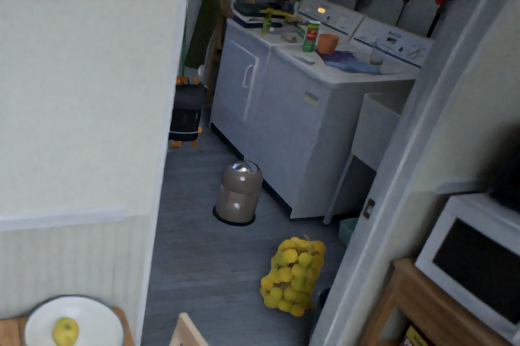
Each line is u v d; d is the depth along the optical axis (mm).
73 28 1117
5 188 1304
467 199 1509
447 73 1426
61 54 1143
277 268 2593
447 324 1547
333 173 3174
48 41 1122
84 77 1183
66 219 1383
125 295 1603
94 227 1430
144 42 1165
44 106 1203
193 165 3936
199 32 4443
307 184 3182
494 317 1438
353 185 3261
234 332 2528
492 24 1323
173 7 1135
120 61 1179
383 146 2743
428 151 1516
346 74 2915
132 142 1303
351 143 3071
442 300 1554
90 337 1454
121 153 1314
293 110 3188
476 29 1354
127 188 1378
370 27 3321
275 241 3163
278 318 2620
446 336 1555
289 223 3331
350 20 3500
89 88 1200
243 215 3254
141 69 1199
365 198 3345
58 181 1323
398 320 1960
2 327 1489
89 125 1252
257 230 3253
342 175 3112
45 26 1103
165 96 1250
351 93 2875
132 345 1451
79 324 1479
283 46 3356
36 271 1477
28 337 1379
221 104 4164
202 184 3703
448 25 1420
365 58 3177
